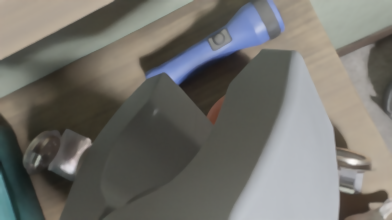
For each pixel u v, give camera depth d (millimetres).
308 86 123
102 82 415
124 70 410
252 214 85
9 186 380
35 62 395
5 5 63
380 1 743
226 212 83
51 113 428
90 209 112
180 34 398
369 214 308
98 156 129
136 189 134
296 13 368
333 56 355
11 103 443
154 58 402
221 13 388
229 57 381
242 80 118
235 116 104
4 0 62
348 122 345
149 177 143
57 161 418
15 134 437
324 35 359
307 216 112
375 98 1168
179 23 399
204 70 386
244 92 112
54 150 397
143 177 140
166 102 156
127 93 406
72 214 115
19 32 72
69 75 427
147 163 144
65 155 416
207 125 191
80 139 414
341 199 339
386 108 1129
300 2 368
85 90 420
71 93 424
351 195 338
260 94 108
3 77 400
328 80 353
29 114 435
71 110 422
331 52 355
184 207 91
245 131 97
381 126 1156
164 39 402
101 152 130
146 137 143
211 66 385
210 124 196
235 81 120
